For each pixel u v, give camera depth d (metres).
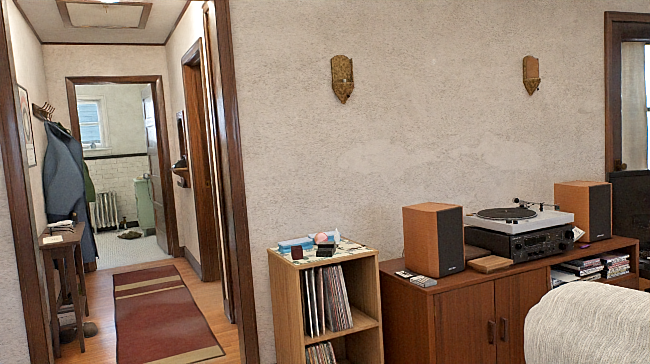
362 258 2.380
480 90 3.035
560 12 3.282
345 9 2.606
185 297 4.104
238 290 2.489
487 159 3.097
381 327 2.303
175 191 5.505
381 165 2.767
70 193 3.864
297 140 2.541
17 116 2.023
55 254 3.054
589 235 2.644
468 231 2.574
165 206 5.598
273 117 2.477
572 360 0.865
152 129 5.752
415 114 2.842
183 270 4.981
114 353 3.109
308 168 2.578
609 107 3.529
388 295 2.368
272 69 2.458
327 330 2.243
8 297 2.039
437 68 2.886
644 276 2.683
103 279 4.851
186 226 5.327
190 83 4.338
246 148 2.428
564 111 3.361
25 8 3.672
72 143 3.934
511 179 3.195
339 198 2.668
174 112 5.242
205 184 4.442
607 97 3.504
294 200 2.556
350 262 2.509
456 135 2.979
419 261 2.286
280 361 2.451
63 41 4.891
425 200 2.913
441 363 2.127
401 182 2.832
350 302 2.560
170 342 3.206
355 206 2.713
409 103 2.819
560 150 3.370
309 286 2.198
